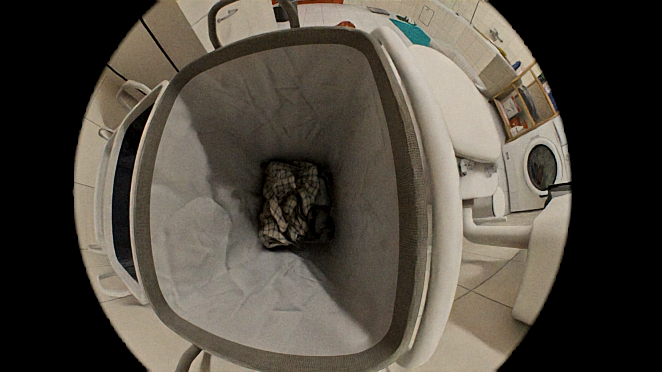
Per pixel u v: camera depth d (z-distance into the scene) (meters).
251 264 0.290
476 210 0.543
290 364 0.061
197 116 0.161
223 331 0.082
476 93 0.257
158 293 0.071
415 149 0.072
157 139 0.096
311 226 0.478
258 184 0.410
